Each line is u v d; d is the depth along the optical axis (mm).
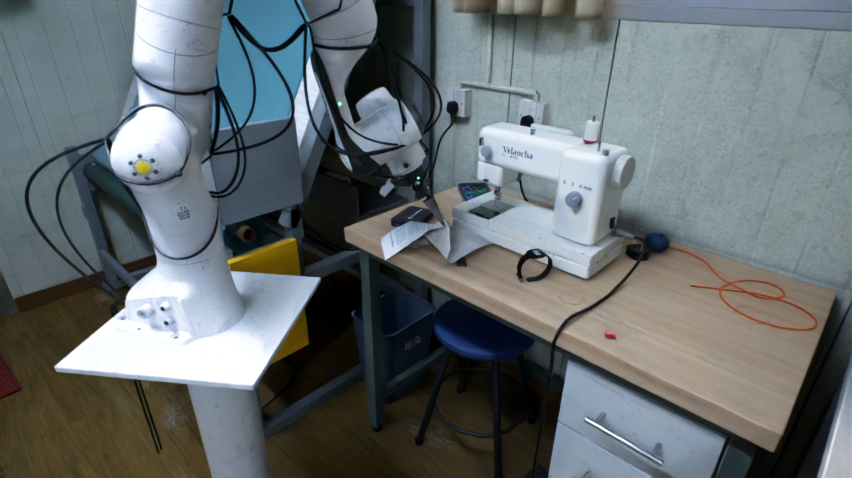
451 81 1659
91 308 2288
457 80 1641
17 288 2221
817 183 1072
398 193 2031
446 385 1883
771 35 1045
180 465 1543
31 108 2058
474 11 1358
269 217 2704
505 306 1028
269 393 1827
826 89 1012
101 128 2264
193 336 877
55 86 2093
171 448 1600
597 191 1046
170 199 759
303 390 1844
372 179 2116
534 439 1661
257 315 954
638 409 926
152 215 791
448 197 1558
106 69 2206
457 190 1616
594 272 1118
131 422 1692
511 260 1195
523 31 1425
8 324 2168
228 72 1722
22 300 2243
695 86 1172
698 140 1205
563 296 1056
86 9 2088
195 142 766
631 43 1237
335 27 812
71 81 2128
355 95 2015
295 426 1691
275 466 1547
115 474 1510
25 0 1941
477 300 1080
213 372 810
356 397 1818
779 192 1125
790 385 824
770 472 1348
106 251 2355
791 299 1063
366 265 1383
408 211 1399
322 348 2064
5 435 1633
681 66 1178
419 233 1194
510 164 1193
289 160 1342
